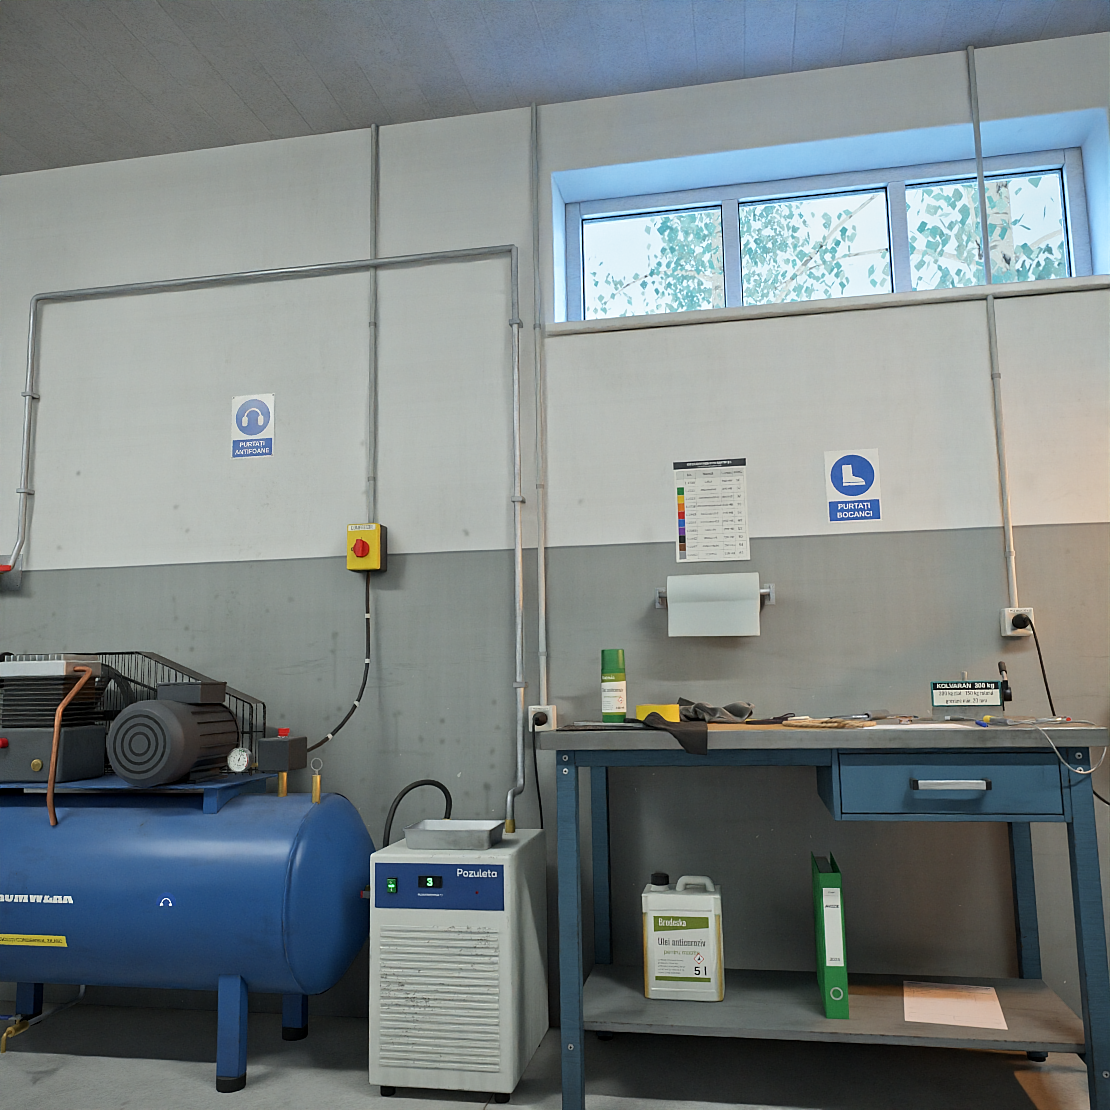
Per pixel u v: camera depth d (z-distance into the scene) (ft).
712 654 9.020
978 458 8.791
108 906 7.796
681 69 9.482
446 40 8.988
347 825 8.254
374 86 9.658
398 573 9.693
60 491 10.532
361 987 9.252
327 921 7.742
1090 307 8.770
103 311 10.709
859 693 8.735
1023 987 7.738
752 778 8.818
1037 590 8.562
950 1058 7.994
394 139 10.297
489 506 9.601
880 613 8.785
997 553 8.661
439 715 9.436
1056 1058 7.952
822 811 8.671
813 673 8.830
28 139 10.470
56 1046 8.648
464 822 8.243
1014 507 8.682
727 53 9.252
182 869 7.780
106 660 10.179
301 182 10.443
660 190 10.322
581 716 9.177
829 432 9.069
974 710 7.779
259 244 10.446
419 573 9.652
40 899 7.917
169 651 10.057
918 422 8.929
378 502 9.826
